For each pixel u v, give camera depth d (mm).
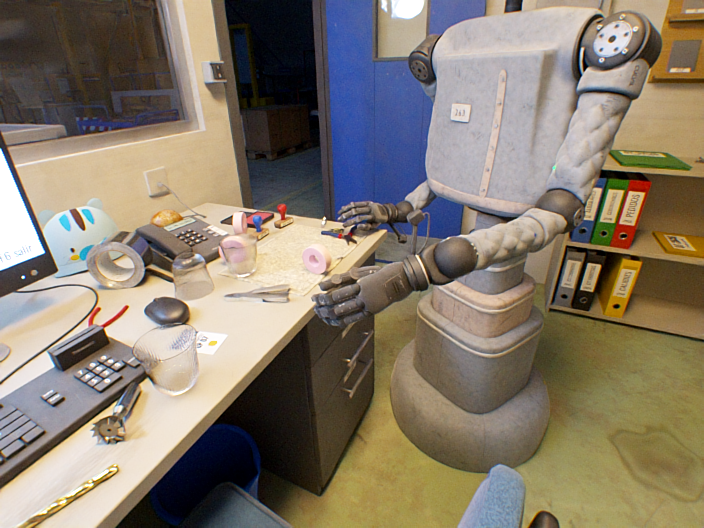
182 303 712
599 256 1712
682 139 1630
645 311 1824
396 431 1311
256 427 1101
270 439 1094
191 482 1051
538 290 2124
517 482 264
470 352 1068
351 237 1024
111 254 953
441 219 2194
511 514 244
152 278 876
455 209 2135
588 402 1394
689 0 1415
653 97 1616
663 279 1884
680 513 1021
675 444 1217
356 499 1100
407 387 1275
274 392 977
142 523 1049
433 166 1051
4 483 425
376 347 1723
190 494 1053
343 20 1932
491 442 1106
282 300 766
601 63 658
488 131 861
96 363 580
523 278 1137
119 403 501
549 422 1321
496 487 261
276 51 10436
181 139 1282
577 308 1857
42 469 441
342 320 603
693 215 1716
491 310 1031
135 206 1169
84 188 1019
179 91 1297
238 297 770
